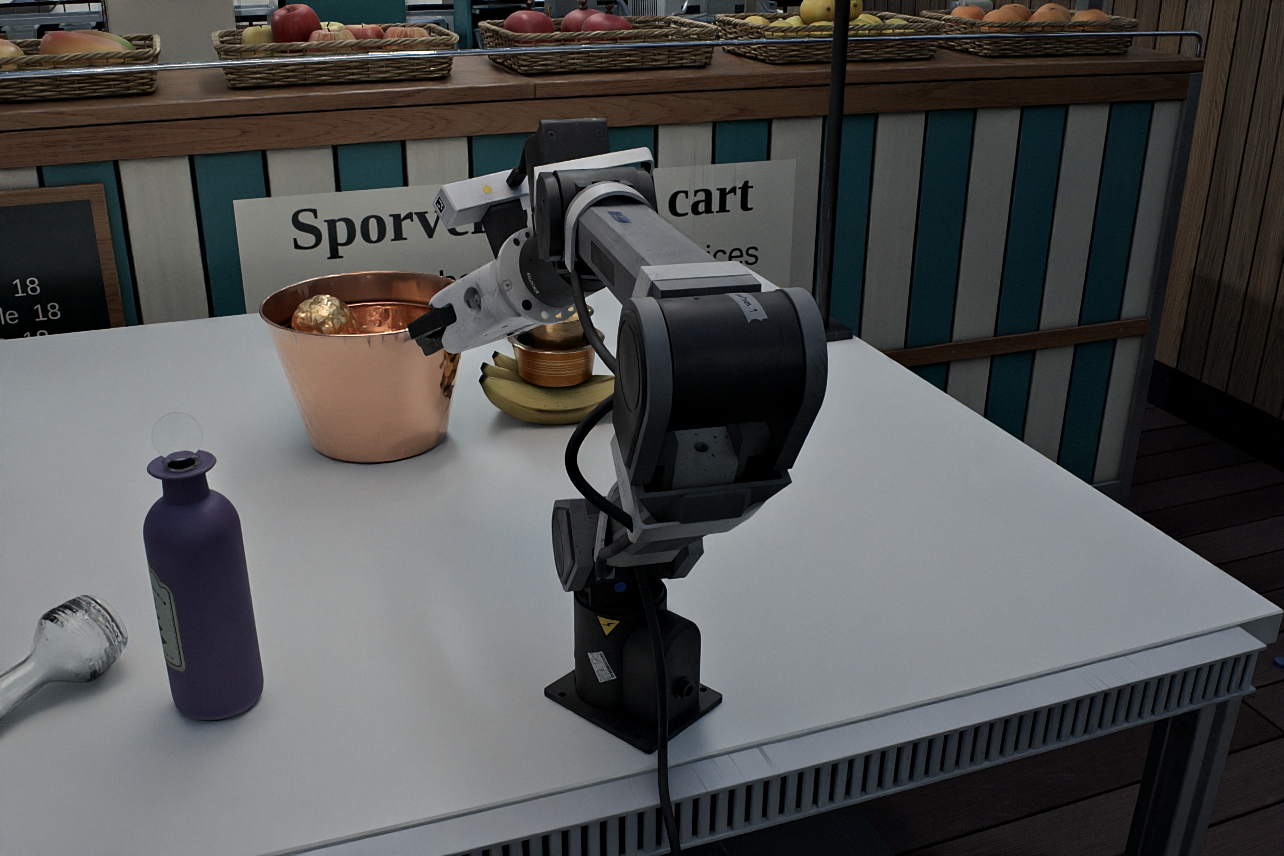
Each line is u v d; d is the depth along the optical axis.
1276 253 3.209
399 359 1.144
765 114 1.960
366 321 1.309
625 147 1.906
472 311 0.916
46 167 1.620
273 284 1.790
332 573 1.010
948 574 1.015
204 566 0.776
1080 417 2.471
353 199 1.785
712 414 0.535
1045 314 2.336
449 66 1.826
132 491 1.145
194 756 0.791
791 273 2.099
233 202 1.726
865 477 1.185
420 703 0.848
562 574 0.800
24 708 0.834
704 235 2.012
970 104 2.089
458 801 0.755
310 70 1.749
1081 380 2.433
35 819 0.732
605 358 0.633
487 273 0.893
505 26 1.977
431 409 1.205
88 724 0.819
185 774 0.774
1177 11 3.410
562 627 0.938
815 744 0.814
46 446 1.237
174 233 1.713
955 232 2.189
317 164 1.748
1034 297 2.310
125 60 1.651
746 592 0.988
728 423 0.549
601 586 0.797
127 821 0.733
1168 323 3.621
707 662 0.897
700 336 0.523
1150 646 0.919
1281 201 3.169
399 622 0.943
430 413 1.206
